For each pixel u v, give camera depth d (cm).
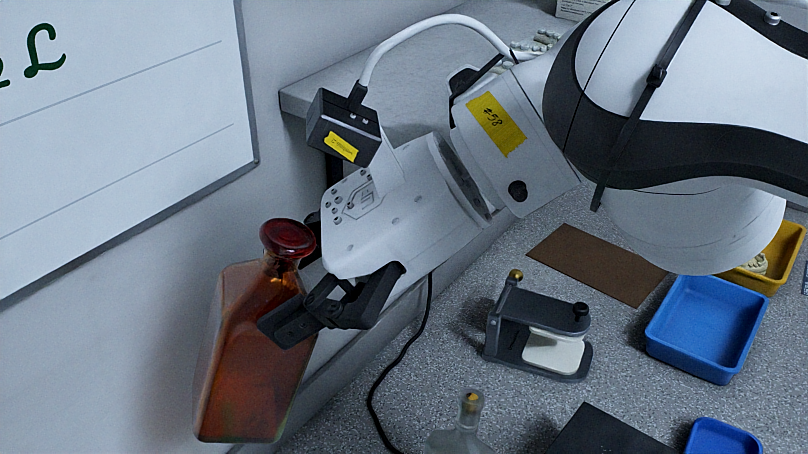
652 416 92.2
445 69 70.4
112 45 49.0
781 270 116.8
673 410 93.0
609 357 101.0
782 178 26.3
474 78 46.2
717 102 27.2
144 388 65.3
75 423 59.8
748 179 27.8
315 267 81.9
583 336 94.3
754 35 27.8
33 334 53.2
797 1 30.3
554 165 42.1
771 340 104.1
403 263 44.4
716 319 107.2
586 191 138.0
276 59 64.5
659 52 28.3
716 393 95.5
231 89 59.7
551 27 81.0
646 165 28.9
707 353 101.2
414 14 80.5
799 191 26.3
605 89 29.2
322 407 93.0
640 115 28.2
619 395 95.1
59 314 54.6
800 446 88.4
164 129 55.3
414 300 104.9
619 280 115.1
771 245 123.1
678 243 35.7
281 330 46.6
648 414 92.5
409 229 43.2
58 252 51.2
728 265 38.0
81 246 52.7
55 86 46.6
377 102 63.9
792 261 113.1
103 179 52.2
